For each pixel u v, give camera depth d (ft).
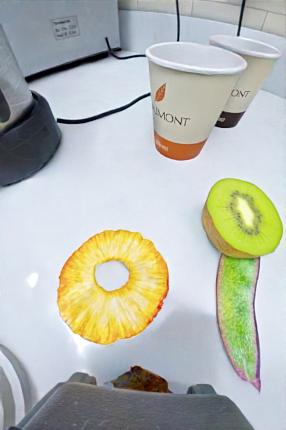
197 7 0.930
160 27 1.126
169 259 0.417
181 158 0.598
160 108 0.468
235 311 0.329
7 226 0.460
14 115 0.446
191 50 0.484
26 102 0.474
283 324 0.333
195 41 1.058
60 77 1.064
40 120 0.496
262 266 0.406
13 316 0.341
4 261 0.406
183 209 0.496
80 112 0.794
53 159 0.610
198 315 0.350
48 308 0.353
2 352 0.284
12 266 0.400
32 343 0.315
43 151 0.542
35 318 0.341
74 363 0.301
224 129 0.728
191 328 0.337
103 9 1.005
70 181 0.552
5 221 0.469
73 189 0.534
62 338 0.323
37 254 0.419
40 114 0.499
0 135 0.427
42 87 0.979
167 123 0.491
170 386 0.282
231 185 0.389
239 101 0.612
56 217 0.478
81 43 1.051
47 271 0.397
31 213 0.485
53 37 0.910
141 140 0.672
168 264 0.410
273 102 0.913
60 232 0.453
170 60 0.499
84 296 0.357
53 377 0.286
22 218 0.475
